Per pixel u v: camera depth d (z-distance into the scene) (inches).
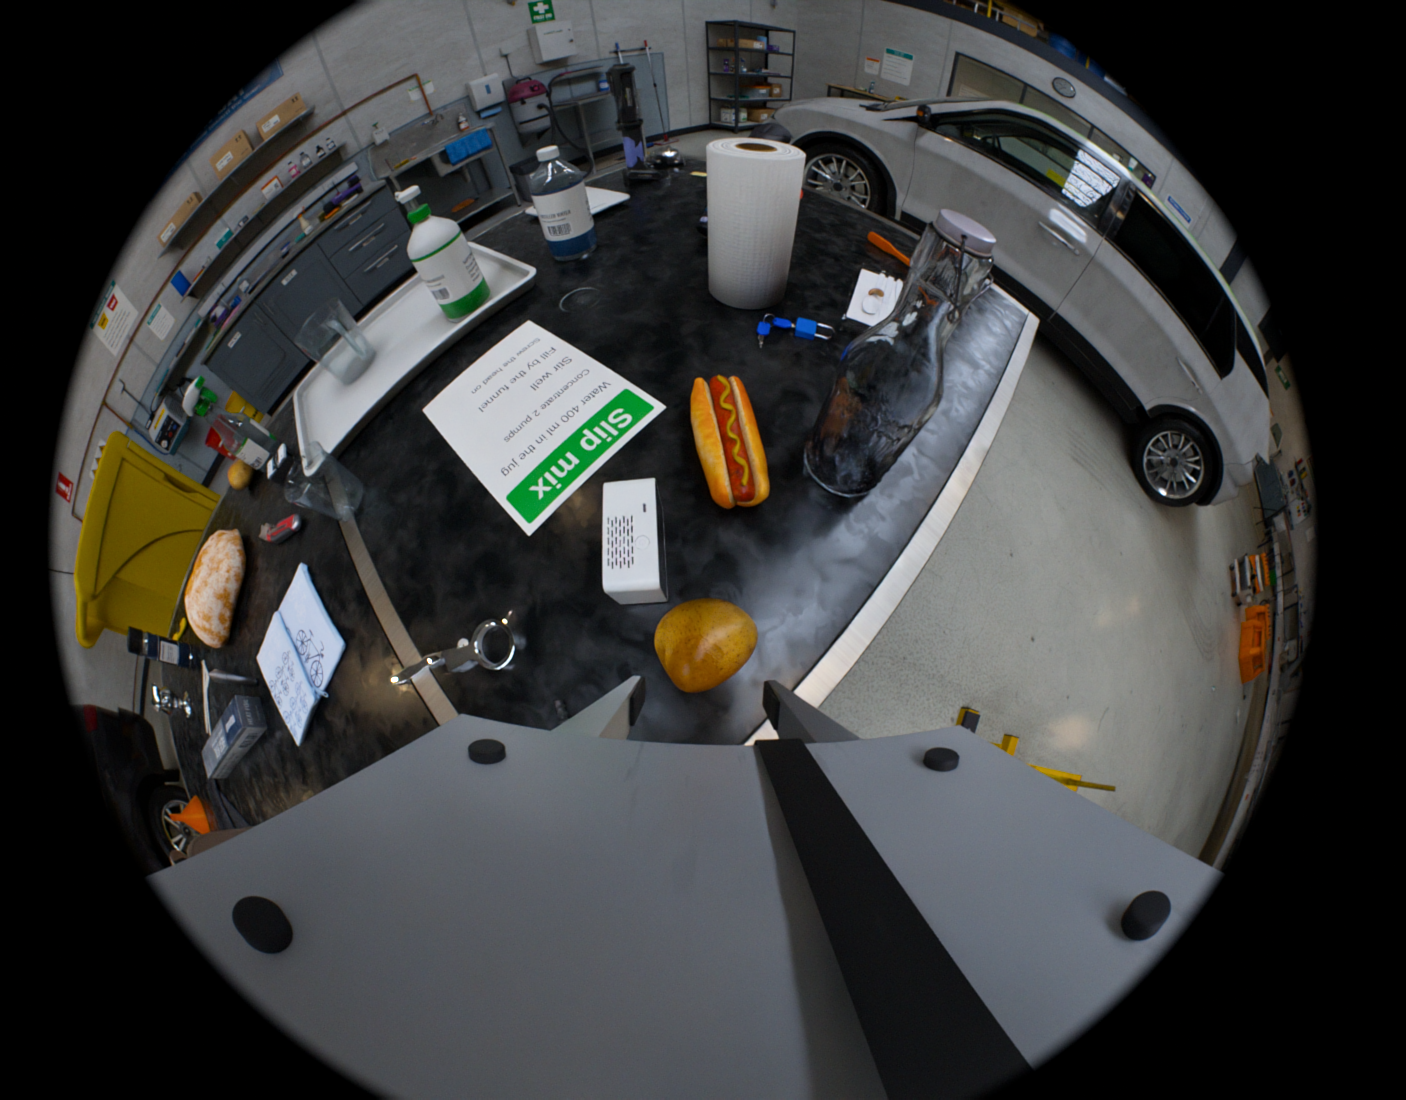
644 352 17.94
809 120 48.42
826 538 14.38
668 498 15.24
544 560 14.70
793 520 14.68
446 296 17.81
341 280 61.36
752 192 11.87
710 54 73.41
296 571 15.34
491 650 13.63
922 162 41.69
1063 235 30.67
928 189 46.75
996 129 37.77
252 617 14.56
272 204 31.37
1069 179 51.19
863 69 73.16
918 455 15.37
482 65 40.38
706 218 19.67
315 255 49.00
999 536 46.35
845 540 14.31
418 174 64.75
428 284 16.74
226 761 9.88
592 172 95.29
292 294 50.91
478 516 15.51
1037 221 33.12
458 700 13.02
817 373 17.03
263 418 69.92
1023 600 42.98
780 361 17.34
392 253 68.31
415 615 14.21
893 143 41.90
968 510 47.96
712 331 18.22
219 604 12.87
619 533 11.99
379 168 52.36
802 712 4.95
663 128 100.94
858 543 14.24
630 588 11.48
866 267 20.30
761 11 49.01
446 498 15.94
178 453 46.87
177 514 23.27
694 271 20.23
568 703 12.91
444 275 16.39
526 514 15.36
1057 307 43.62
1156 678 33.60
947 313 6.36
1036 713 37.37
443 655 13.14
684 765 2.09
